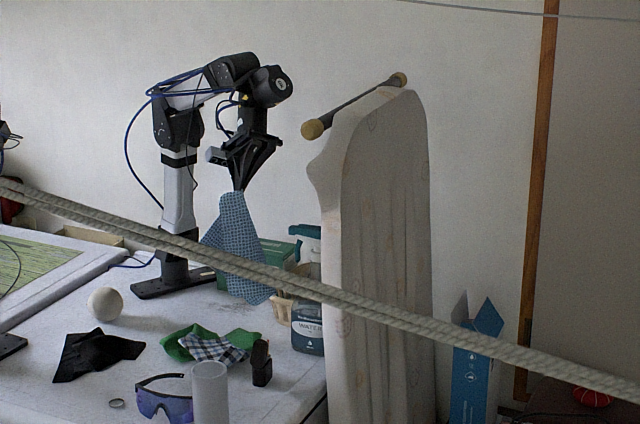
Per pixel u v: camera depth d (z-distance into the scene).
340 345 1.640
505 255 2.039
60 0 2.348
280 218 2.267
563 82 1.829
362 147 1.632
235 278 1.768
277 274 0.379
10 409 1.660
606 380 0.324
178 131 1.944
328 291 0.369
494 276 2.067
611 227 1.880
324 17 2.046
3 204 2.599
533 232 1.974
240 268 0.394
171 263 2.093
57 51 2.404
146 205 2.439
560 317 1.991
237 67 1.763
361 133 1.622
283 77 1.738
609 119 1.813
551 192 1.911
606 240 1.893
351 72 2.060
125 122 2.382
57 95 2.452
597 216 1.885
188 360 1.806
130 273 2.205
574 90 1.824
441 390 2.223
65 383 1.741
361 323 1.694
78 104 2.430
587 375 0.327
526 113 1.917
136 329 1.940
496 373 1.902
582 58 1.798
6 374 1.773
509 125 1.941
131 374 1.770
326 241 1.600
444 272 2.118
